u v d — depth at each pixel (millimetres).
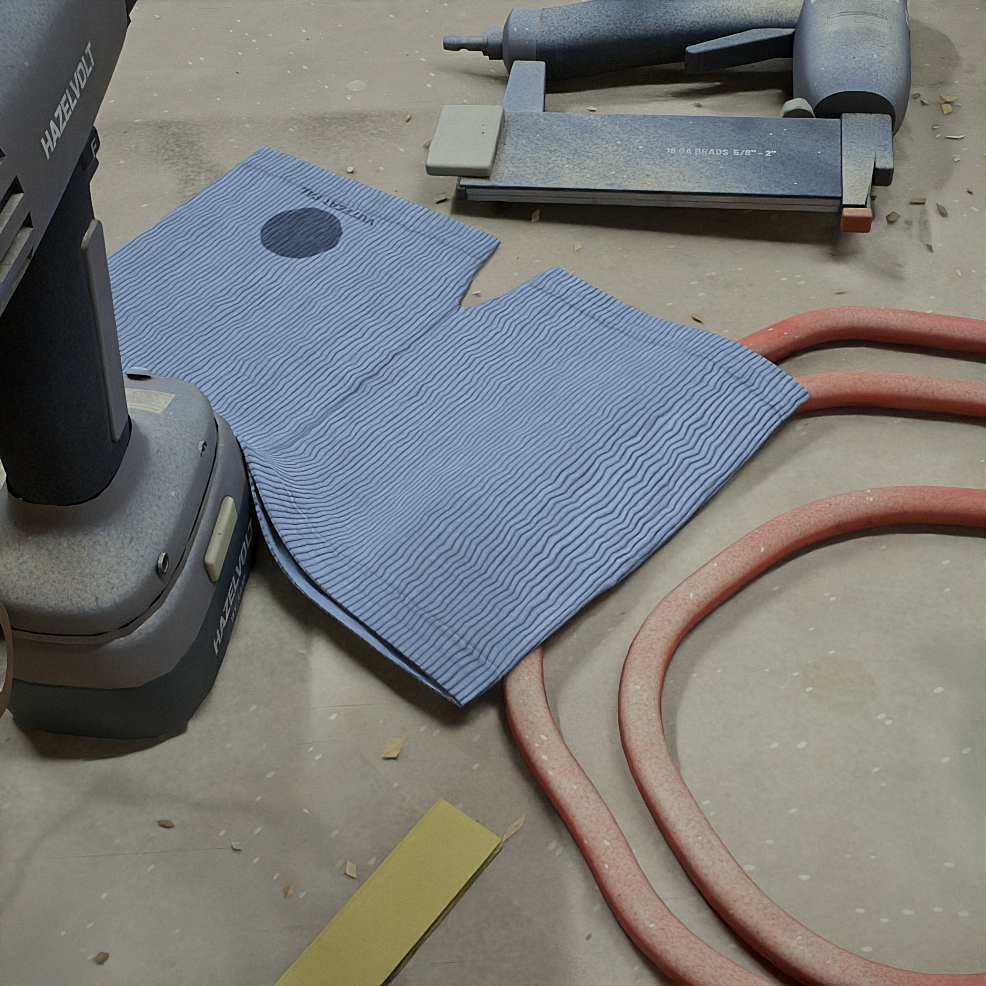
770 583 532
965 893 448
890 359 614
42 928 443
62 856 459
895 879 452
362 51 785
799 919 443
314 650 513
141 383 502
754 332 627
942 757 481
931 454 576
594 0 749
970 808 468
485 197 675
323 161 716
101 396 422
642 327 620
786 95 753
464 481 542
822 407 588
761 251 665
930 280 650
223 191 694
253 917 445
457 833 456
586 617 522
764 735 488
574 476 542
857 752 483
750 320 632
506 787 475
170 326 627
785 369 611
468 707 496
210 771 480
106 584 440
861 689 500
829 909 445
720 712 494
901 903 446
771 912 429
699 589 512
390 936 433
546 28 735
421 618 500
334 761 482
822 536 537
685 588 513
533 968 433
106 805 472
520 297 638
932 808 469
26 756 485
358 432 583
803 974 421
